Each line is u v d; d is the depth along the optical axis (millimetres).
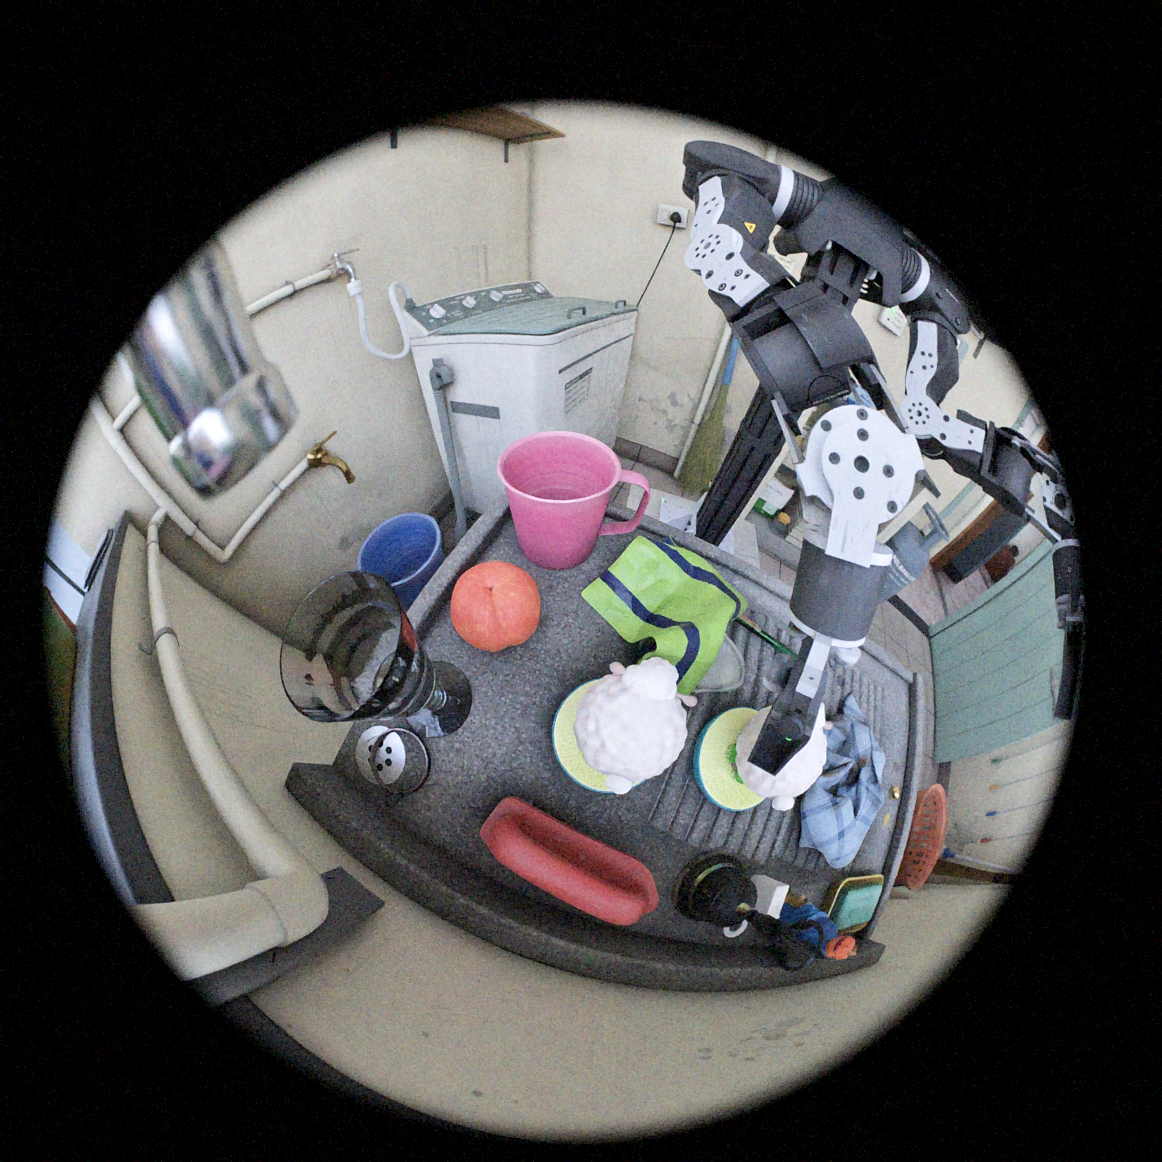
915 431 135
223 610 411
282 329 259
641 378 1094
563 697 280
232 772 92
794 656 294
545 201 388
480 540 329
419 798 233
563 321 501
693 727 270
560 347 526
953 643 866
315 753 279
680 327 799
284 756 215
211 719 147
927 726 872
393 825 206
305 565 705
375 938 90
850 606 110
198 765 76
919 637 1125
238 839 66
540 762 255
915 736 233
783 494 1080
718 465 1301
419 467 989
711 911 153
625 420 1335
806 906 143
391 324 510
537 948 138
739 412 1009
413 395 767
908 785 207
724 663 297
